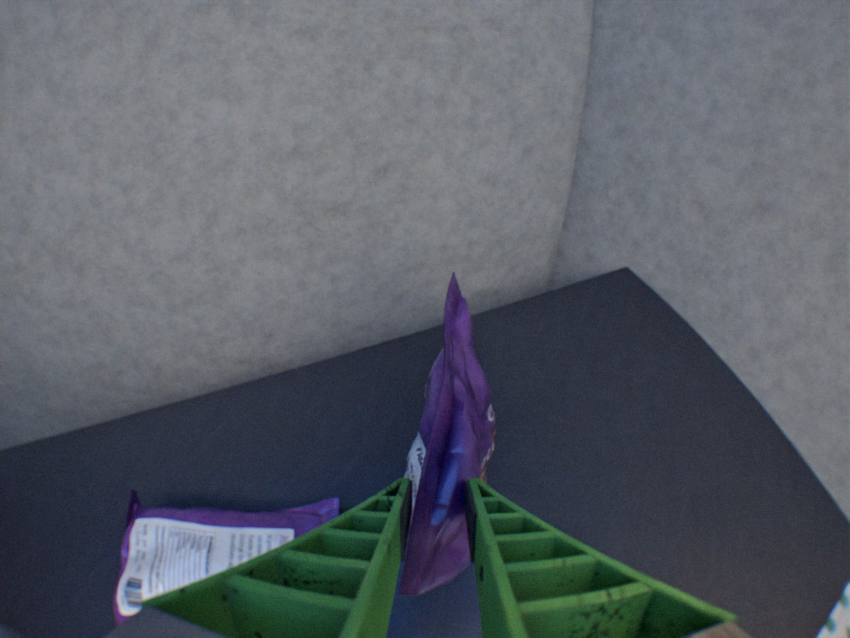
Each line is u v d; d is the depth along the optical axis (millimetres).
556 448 330
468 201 641
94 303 484
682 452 299
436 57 433
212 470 329
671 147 409
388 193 577
